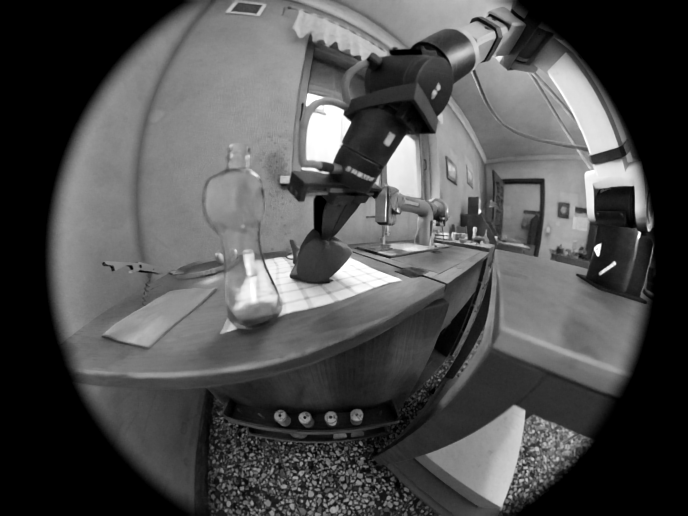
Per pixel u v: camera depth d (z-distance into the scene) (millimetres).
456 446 128
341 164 126
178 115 160
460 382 70
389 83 67
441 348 681
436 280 211
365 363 185
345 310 139
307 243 216
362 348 175
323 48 350
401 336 179
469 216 1281
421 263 307
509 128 111
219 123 266
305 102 461
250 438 248
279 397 196
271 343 89
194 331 77
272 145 398
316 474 172
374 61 56
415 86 54
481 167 1854
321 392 199
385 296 167
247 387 181
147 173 165
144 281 209
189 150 240
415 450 86
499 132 1068
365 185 142
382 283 201
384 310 138
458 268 263
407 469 131
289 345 89
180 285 153
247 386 180
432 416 77
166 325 67
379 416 223
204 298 128
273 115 358
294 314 129
